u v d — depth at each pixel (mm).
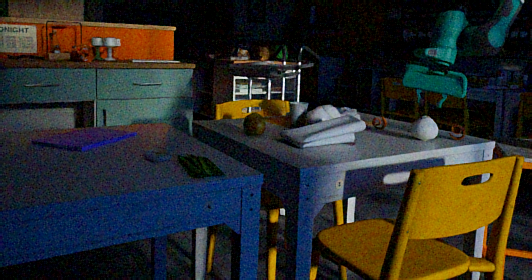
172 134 1394
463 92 1398
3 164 1000
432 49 1411
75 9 2991
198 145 1259
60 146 1167
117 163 1045
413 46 6053
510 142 1776
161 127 1500
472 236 1517
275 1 8990
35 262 2043
